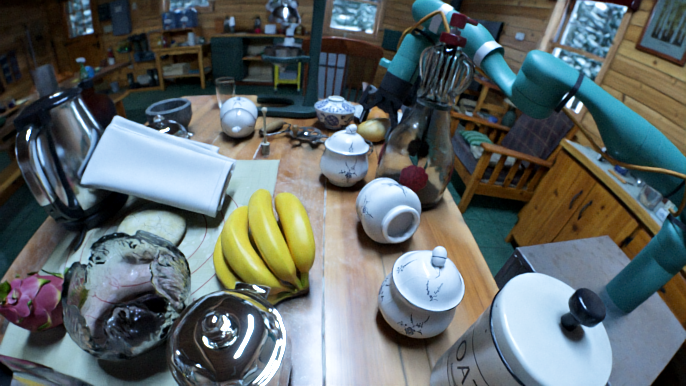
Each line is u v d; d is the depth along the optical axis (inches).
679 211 12.31
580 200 51.42
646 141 11.90
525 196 83.09
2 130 31.82
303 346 11.81
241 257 11.39
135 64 131.50
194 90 137.73
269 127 25.32
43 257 10.98
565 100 13.78
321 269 15.10
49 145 8.94
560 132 69.33
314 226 17.43
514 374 6.45
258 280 11.42
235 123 22.19
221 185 15.05
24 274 9.75
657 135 11.59
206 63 146.26
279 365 7.44
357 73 169.59
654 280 15.97
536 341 6.47
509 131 89.59
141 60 127.28
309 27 142.36
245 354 6.79
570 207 54.25
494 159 78.68
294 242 12.01
